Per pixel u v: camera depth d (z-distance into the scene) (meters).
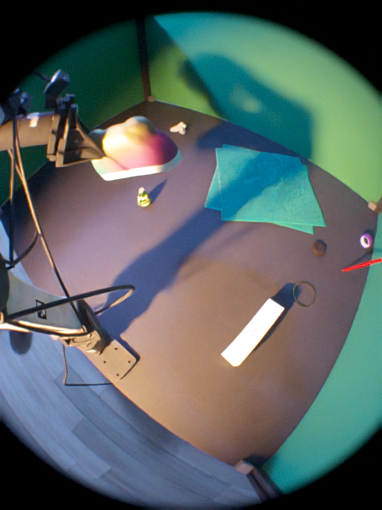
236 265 0.548
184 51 0.641
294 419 0.376
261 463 0.327
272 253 0.563
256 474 0.272
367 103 0.392
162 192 0.655
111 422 1.022
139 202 0.614
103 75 0.688
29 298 0.216
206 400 0.410
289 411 0.387
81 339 0.390
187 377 0.433
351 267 0.510
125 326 0.482
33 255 0.564
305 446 0.271
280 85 0.572
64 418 0.994
